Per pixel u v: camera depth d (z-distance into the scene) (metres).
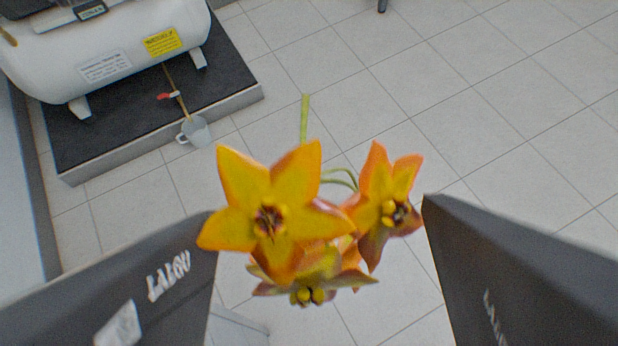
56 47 1.111
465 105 1.422
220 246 0.111
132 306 0.076
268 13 1.735
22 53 1.089
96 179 1.373
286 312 1.114
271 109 1.472
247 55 1.618
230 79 1.428
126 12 1.145
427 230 0.127
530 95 1.425
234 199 0.108
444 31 1.610
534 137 1.338
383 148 0.114
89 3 1.071
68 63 1.139
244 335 0.706
